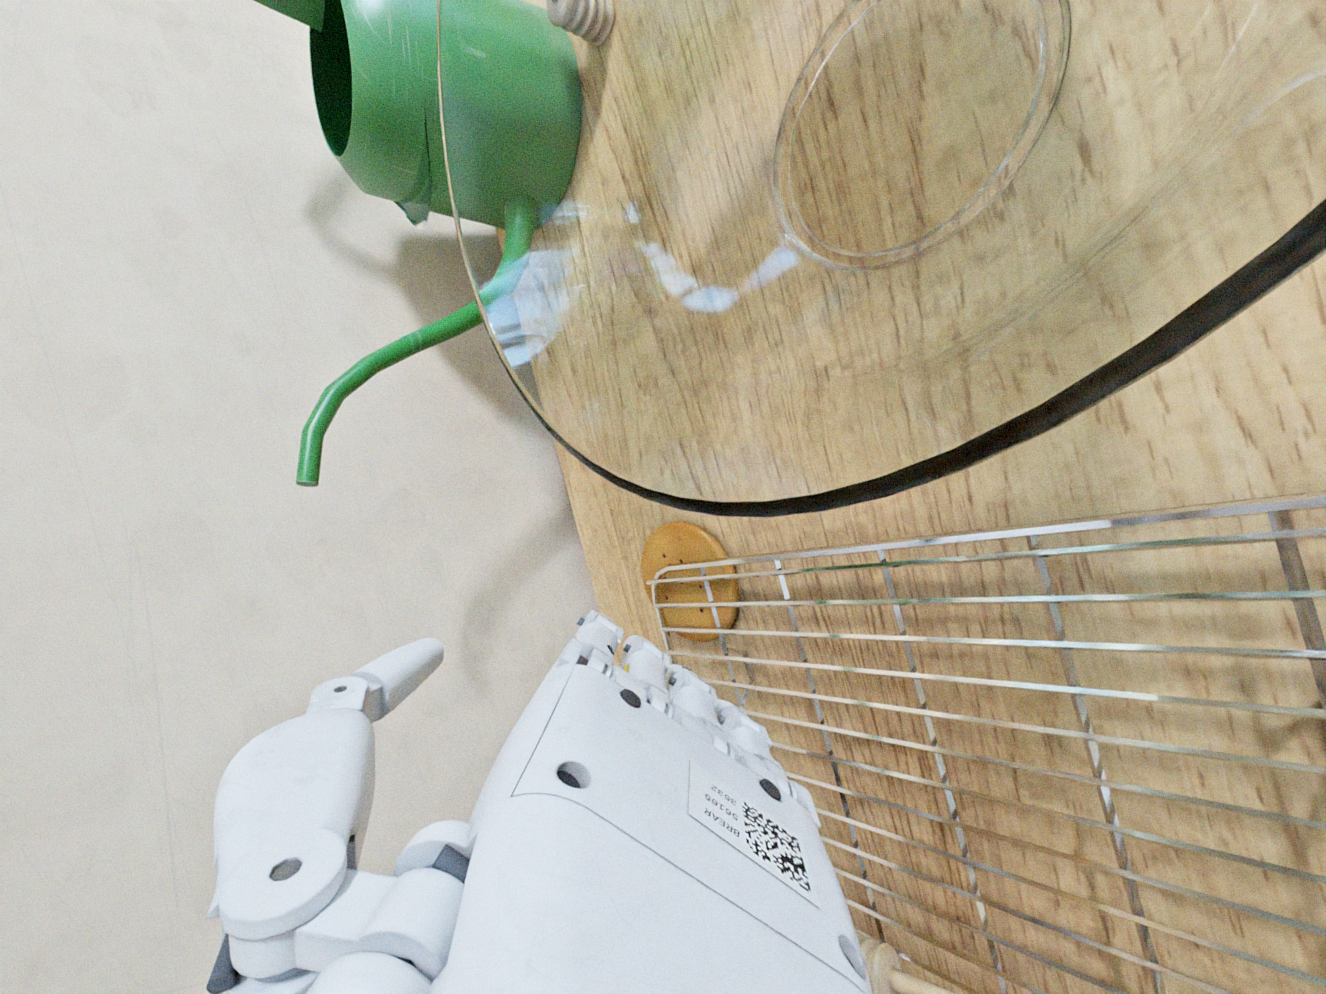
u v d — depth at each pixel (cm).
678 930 6.8
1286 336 11.0
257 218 27.4
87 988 19.6
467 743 29.9
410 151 22.7
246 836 7.6
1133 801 14.7
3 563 20.0
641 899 6.9
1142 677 14.0
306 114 29.9
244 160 27.5
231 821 7.9
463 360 33.7
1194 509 11.5
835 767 20.5
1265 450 11.6
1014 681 16.4
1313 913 12.5
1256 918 13.3
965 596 16.9
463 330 23.5
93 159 23.6
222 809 8.2
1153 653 13.7
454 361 33.3
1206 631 12.9
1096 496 13.9
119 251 23.7
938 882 18.0
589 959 5.8
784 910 8.2
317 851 7.4
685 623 27.0
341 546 27.4
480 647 31.3
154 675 22.1
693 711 15.0
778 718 22.0
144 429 23.2
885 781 20.6
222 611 23.9
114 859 20.5
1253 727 12.6
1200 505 11.5
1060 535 14.7
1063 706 15.5
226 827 7.9
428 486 30.9
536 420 36.5
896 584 18.6
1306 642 10.8
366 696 11.9
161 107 25.6
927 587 17.8
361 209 31.1
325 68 25.4
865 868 20.5
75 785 20.2
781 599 22.7
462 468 32.4
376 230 31.4
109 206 23.7
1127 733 14.5
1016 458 15.1
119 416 22.7
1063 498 14.5
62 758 20.1
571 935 6.0
